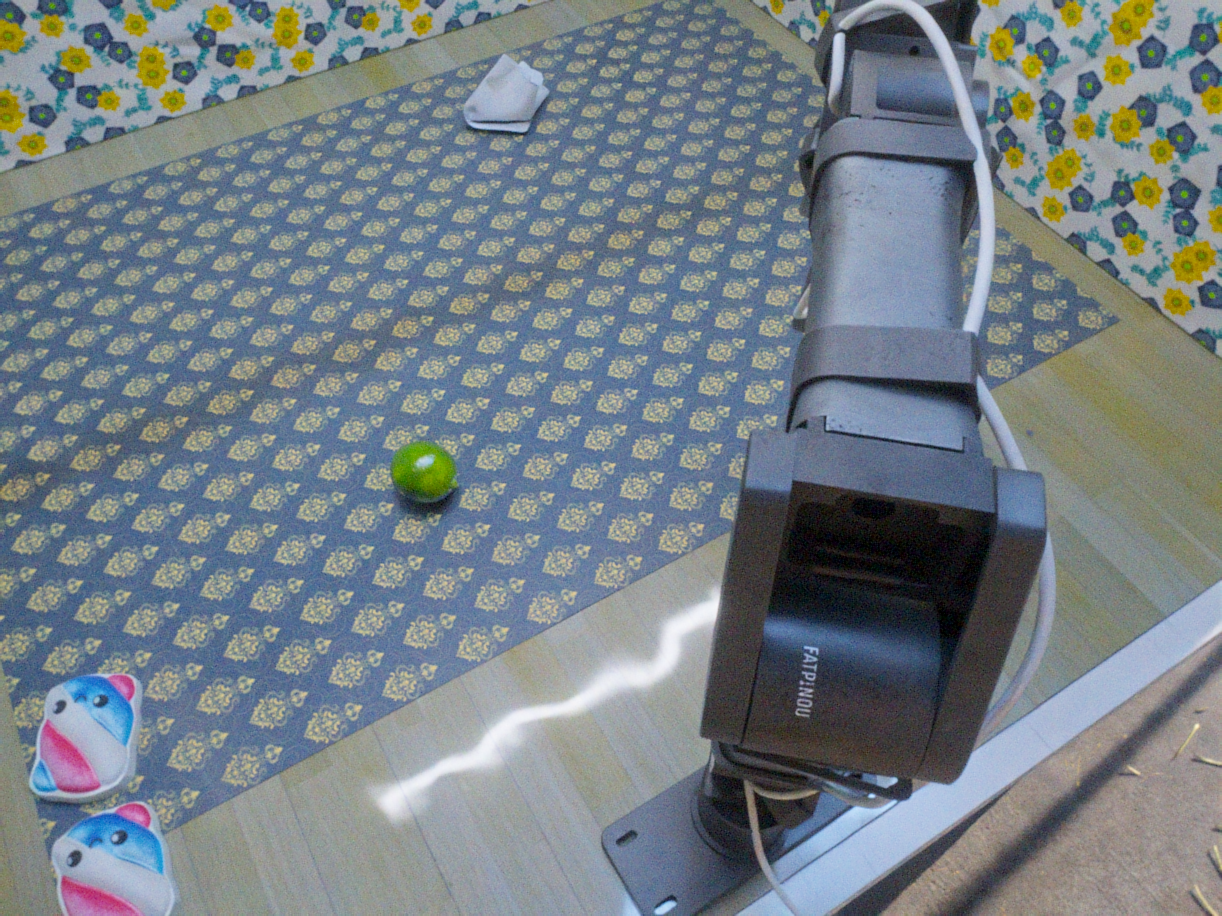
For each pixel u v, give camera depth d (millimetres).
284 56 1164
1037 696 715
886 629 313
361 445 855
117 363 914
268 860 648
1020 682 315
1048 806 1464
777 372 904
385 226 1029
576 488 826
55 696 695
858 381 306
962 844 1432
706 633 746
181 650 738
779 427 865
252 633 746
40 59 1026
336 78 1197
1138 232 932
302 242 1014
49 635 746
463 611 757
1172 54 829
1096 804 1466
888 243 350
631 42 1240
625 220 1033
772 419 870
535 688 720
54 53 1029
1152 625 749
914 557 317
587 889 636
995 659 287
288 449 852
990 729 324
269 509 815
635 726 702
